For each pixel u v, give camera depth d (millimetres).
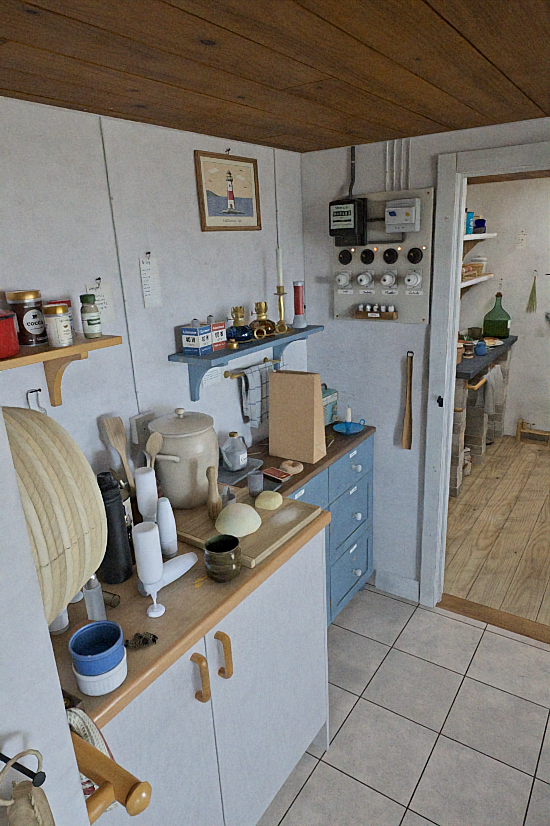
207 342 1750
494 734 1847
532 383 4301
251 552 1318
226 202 1886
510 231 4082
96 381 1547
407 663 2170
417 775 1720
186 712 1136
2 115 1234
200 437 1537
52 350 1210
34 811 320
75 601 1191
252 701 1356
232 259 1972
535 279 4052
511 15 895
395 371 2276
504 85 1330
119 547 1228
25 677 338
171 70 1098
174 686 1091
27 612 332
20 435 384
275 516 1483
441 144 1929
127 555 1252
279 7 822
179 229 1735
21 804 317
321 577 1589
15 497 315
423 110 1562
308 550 1497
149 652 1037
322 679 1696
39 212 1338
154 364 1725
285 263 2257
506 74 1236
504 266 4173
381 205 2090
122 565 1243
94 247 1483
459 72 1204
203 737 1200
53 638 1086
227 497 1575
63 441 413
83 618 1141
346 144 2074
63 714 367
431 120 1707
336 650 2256
